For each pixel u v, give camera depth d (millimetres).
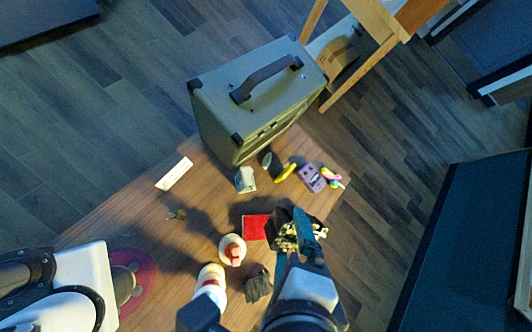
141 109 1255
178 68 1404
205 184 572
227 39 1607
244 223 540
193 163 574
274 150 677
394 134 2059
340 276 1467
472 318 1192
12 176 975
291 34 436
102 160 1120
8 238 921
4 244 912
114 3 1353
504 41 2344
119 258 430
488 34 2387
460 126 2553
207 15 1594
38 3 1006
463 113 2657
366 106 2008
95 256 316
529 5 2060
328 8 2165
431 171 2130
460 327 1203
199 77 338
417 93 2385
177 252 509
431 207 1996
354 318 1429
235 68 367
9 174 973
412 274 1658
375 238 1661
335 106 1856
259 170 640
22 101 1056
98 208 473
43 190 1003
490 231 1464
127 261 433
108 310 311
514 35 2264
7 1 926
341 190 736
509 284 1179
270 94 381
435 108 2446
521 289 1025
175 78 1380
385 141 1985
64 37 1198
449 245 1616
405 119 2183
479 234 1506
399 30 954
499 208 1535
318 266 156
